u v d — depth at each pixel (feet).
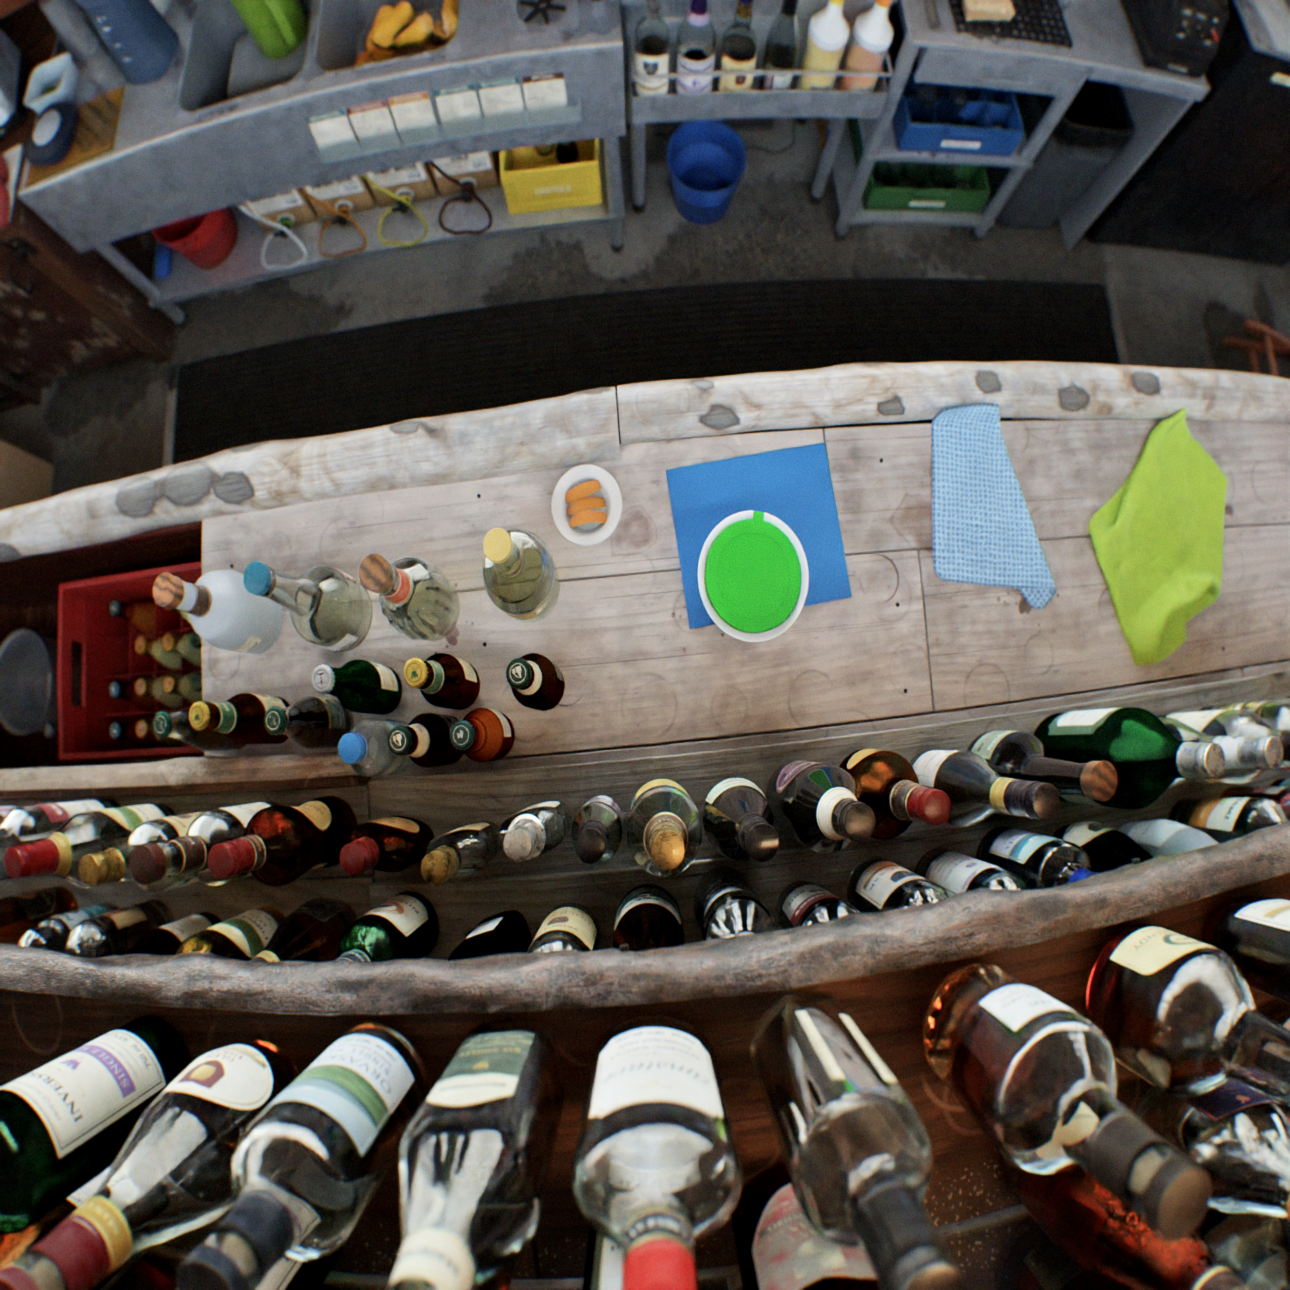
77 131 4.524
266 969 1.774
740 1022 1.746
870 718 3.604
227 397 6.954
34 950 1.773
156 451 6.918
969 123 5.895
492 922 3.012
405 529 3.689
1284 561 3.684
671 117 5.261
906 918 1.779
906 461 3.724
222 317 7.053
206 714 2.851
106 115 4.536
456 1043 1.739
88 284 5.549
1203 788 3.268
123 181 4.768
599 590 3.660
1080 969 1.752
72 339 6.159
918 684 3.618
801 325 7.009
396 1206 1.694
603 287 7.056
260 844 2.551
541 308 7.021
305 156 5.074
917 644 3.637
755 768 3.374
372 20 5.319
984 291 7.058
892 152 5.863
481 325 7.009
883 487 3.710
